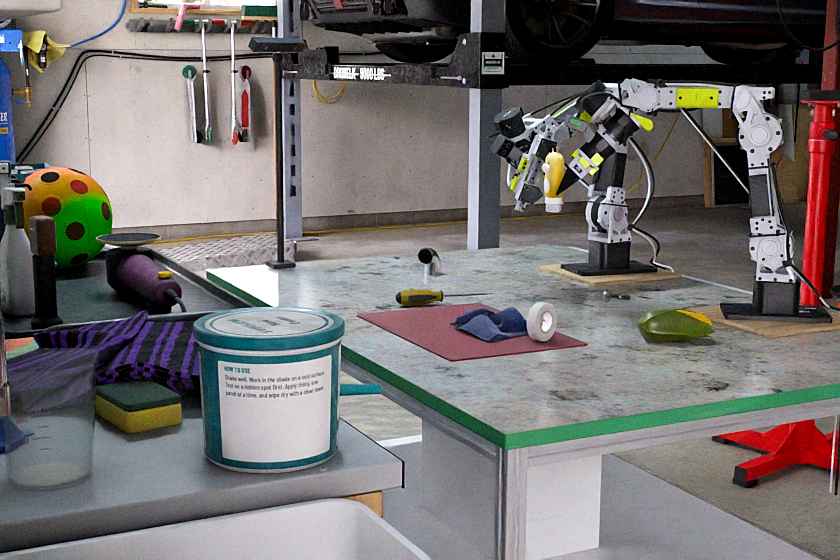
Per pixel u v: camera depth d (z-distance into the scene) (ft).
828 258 21.148
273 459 3.762
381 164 29.951
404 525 8.910
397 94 29.826
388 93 29.713
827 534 10.719
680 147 34.018
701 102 7.949
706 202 34.210
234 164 28.254
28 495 3.580
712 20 23.386
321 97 28.508
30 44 24.630
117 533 3.465
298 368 3.725
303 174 29.069
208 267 23.834
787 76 23.777
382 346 7.301
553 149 8.567
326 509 3.727
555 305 8.542
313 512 3.711
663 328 7.368
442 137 30.587
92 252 8.393
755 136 7.846
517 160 8.852
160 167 27.483
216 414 3.789
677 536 8.735
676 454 12.860
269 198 28.784
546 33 21.487
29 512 3.447
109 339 5.147
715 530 8.851
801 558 8.365
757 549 8.513
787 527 10.873
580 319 8.088
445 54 26.338
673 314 7.401
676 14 22.754
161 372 4.438
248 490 3.678
